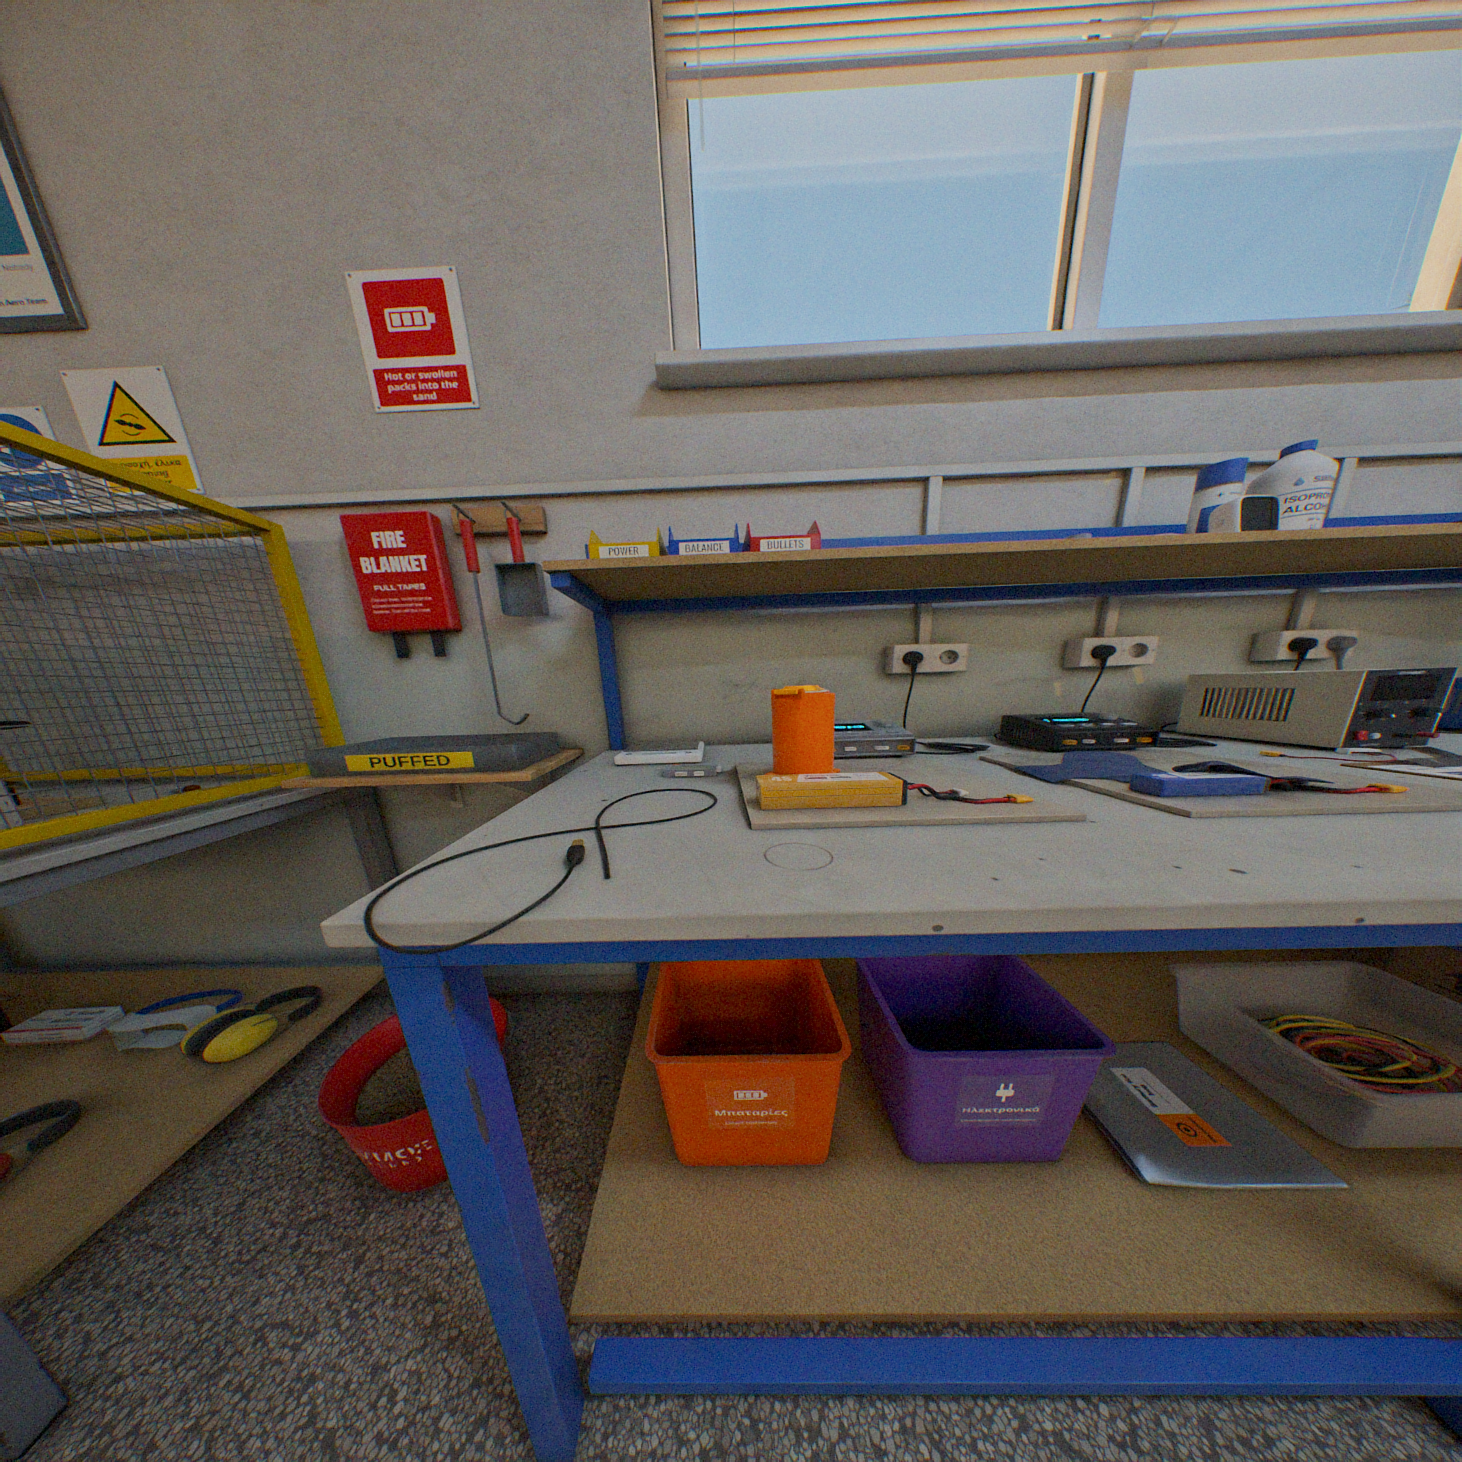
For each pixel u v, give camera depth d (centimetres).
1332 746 62.7
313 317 75.2
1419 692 59.8
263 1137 78.0
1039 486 80.6
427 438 79.8
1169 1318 43.2
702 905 25.0
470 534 78.4
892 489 81.1
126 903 107.6
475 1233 34.5
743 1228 50.9
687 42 68.3
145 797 76.8
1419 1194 51.9
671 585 71.3
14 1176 58.9
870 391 77.0
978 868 28.6
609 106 67.5
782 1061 49.7
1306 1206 51.1
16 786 90.9
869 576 69.8
